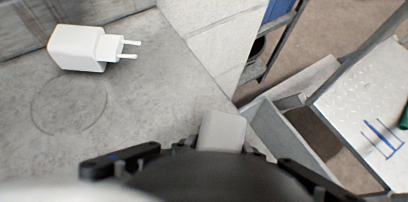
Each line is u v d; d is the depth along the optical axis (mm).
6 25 212
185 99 233
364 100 728
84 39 213
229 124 183
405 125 666
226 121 184
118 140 208
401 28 1652
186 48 264
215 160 57
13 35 223
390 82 770
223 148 173
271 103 826
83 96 227
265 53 1444
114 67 245
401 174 620
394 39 876
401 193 564
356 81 762
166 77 244
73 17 243
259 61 1257
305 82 1052
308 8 1681
